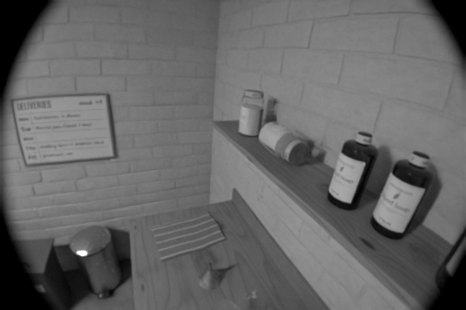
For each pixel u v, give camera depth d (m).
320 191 0.531
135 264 0.903
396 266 0.327
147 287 0.813
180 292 0.815
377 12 0.479
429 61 0.397
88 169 1.410
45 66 1.064
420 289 0.281
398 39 0.449
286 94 0.844
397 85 0.467
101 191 1.512
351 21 0.550
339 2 0.573
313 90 0.713
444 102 0.380
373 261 0.337
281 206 0.947
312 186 0.550
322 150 0.706
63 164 1.322
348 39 0.568
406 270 0.319
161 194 1.744
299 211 0.841
